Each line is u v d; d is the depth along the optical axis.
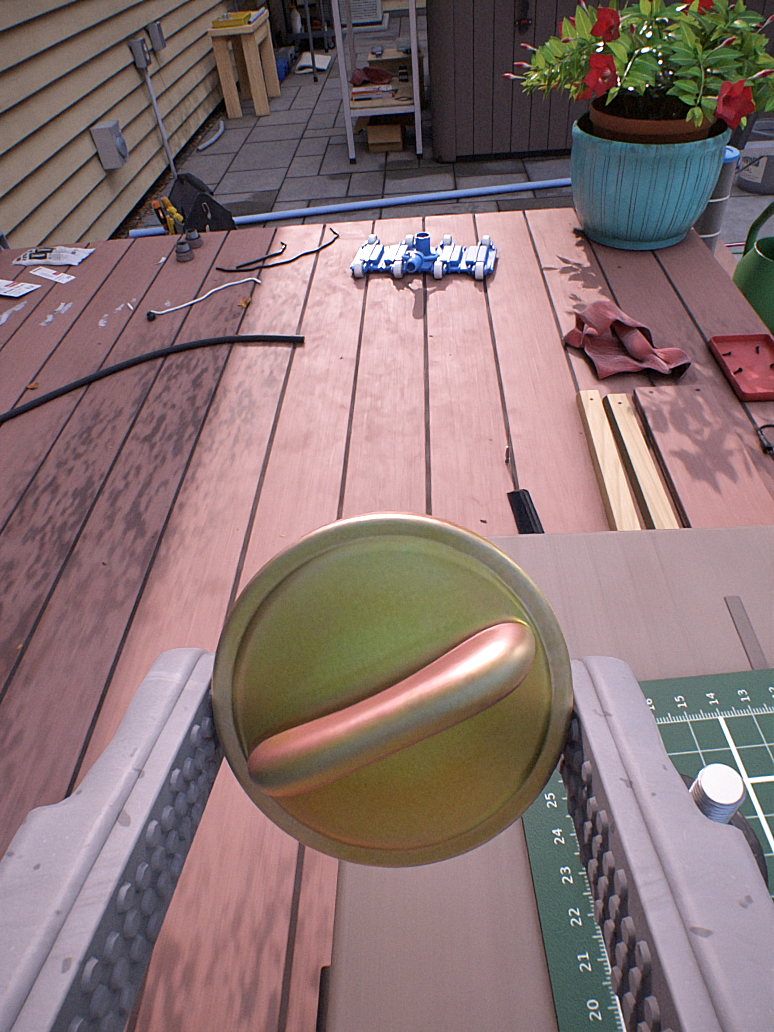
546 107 3.258
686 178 1.503
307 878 0.693
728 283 1.520
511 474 1.114
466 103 3.254
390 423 1.237
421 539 0.094
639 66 1.291
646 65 1.285
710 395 1.185
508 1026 0.154
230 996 0.622
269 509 1.097
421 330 1.466
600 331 1.301
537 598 0.094
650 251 1.666
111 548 1.060
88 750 0.814
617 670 0.102
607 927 0.076
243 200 3.300
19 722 0.849
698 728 0.200
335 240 1.850
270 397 1.326
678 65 1.389
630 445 1.091
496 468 1.127
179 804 0.086
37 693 0.878
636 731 0.090
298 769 0.082
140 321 1.598
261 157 3.782
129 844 0.073
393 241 1.815
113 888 0.068
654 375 1.283
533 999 0.158
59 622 0.961
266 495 1.122
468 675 0.082
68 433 1.292
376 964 0.166
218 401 1.330
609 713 0.093
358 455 1.178
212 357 1.453
